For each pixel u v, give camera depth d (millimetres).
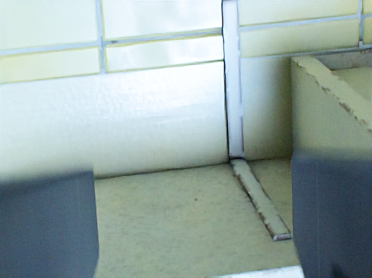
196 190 733
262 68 771
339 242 84
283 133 790
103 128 764
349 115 624
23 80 740
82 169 100
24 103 747
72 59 741
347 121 630
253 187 720
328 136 680
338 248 84
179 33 750
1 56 732
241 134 778
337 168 83
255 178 737
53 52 737
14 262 76
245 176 743
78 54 740
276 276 599
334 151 668
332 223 86
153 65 752
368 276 75
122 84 756
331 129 670
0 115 747
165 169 782
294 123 778
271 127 787
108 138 767
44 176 90
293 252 619
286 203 697
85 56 742
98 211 707
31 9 725
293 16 760
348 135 631
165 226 672
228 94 766
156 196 727
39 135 757
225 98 773
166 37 749
